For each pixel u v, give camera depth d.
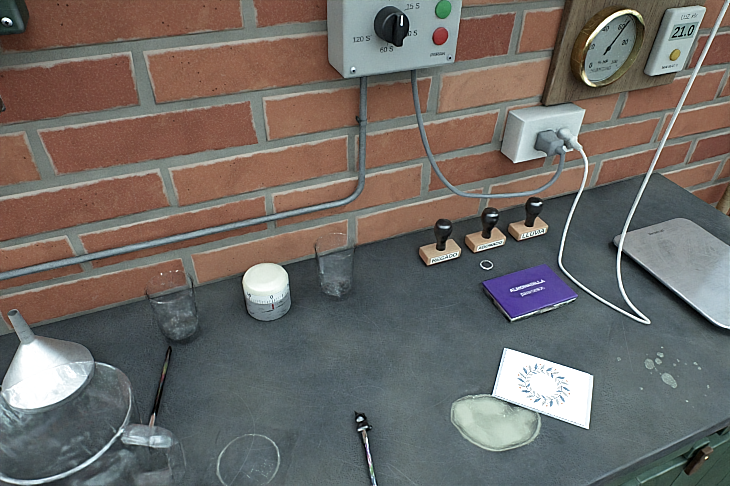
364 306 0.746
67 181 0.612
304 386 0.638
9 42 0.507
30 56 0.524
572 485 0.549
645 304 0.761
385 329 0.712
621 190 1.001
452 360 0.674
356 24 0.571
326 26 0.624
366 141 0.740
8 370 0.611
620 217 0.931
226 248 0.758
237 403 0.617
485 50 0.730
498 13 0.705
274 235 0.780
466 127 0.797
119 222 0.669
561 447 0.582
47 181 0.603
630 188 1.007
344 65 0.596
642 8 0.772
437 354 0.681
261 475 0.550
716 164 1.138
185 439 0.580
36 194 0.605
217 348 0.681
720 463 0.858
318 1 0.602
